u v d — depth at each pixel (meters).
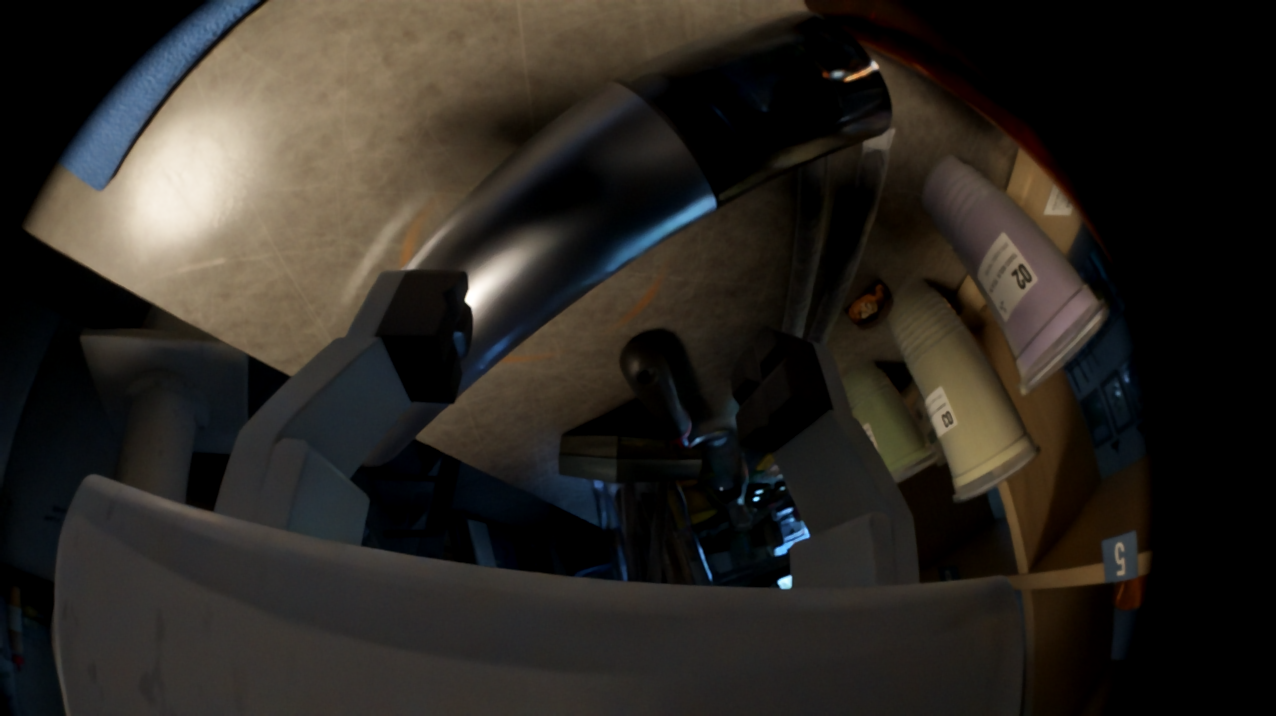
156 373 0.201
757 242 0.140
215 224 0.065
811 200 0.104
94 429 0.428
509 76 0.061
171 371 0.216
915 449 0.237
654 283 0.161
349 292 0.121
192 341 0.206
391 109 0.061
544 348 0.191
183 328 0.221
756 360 0.062
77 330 0.311
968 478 0.147
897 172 0.082
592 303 0.167
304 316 0.121
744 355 0.064
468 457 0.286
